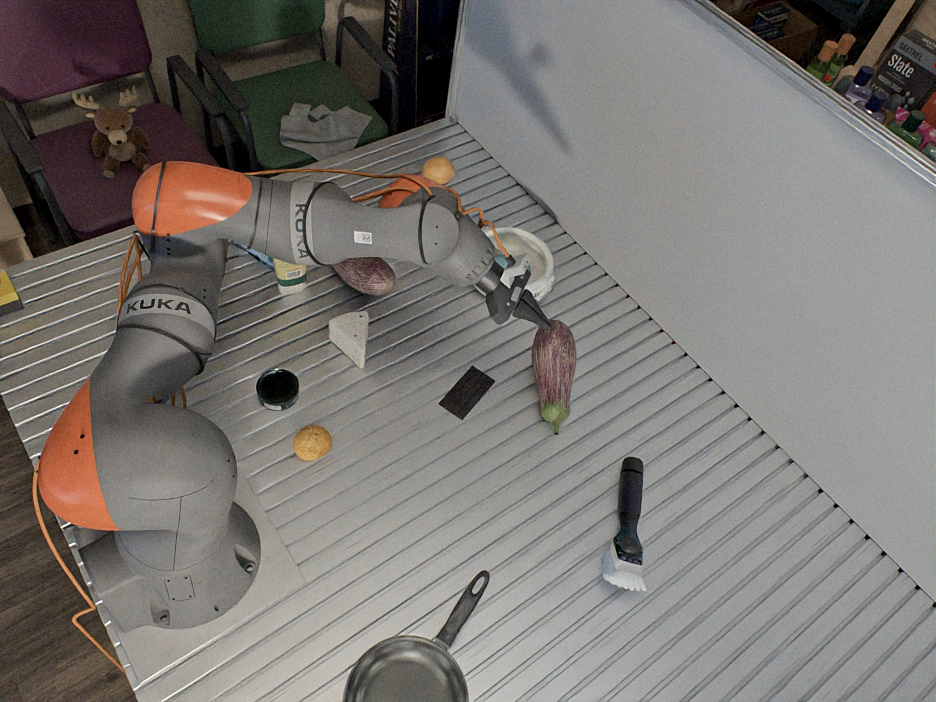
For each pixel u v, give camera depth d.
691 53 1.395
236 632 1.283
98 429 0.966
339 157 1.985
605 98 1.622
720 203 1.486
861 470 1.480
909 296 1.247
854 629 1.417
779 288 1.455
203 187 1.137
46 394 1.482
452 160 2.047
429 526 1.424
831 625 1.416
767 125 1.329
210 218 1.147
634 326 1.784
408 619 1.320
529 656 1.311
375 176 1.290
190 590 1.195
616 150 1.661
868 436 1.432
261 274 1.728
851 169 1.237
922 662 1.398
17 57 2.105
